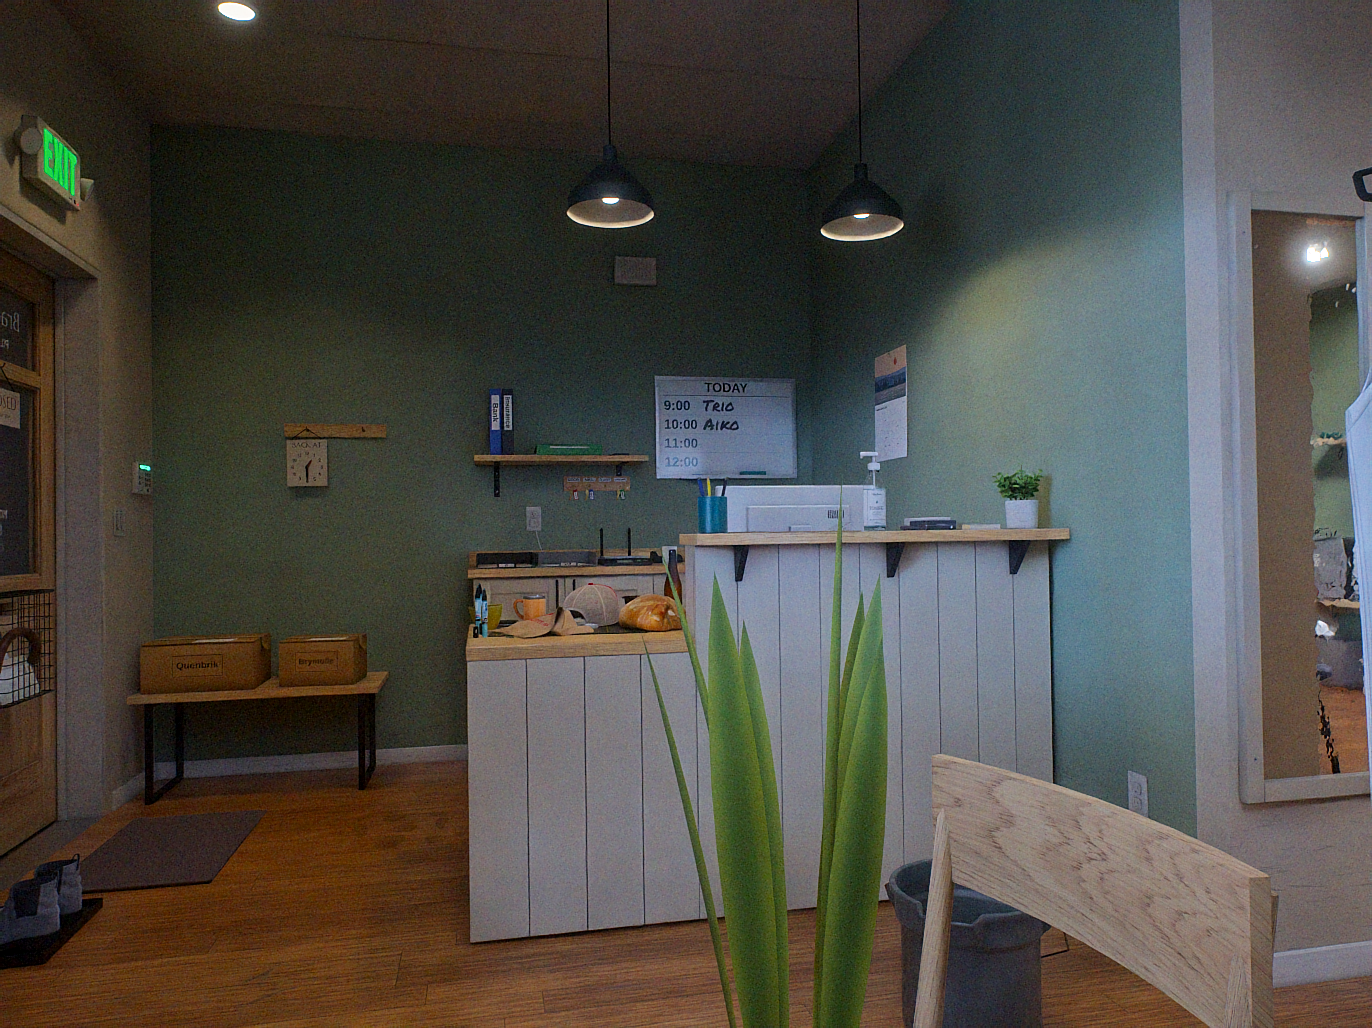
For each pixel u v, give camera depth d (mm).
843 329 4340
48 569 3459
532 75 3771
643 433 4588
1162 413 2309
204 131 4194
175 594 4139
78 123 3407
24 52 3009
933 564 2669
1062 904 884
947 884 1011
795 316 4761
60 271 3466
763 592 2562
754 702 1397
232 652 3815
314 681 3899
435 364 4387
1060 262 2708
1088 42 2572
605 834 2462
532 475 4473
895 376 3788
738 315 4699
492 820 2402
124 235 3835
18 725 3250
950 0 3280
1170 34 2267
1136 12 2383
